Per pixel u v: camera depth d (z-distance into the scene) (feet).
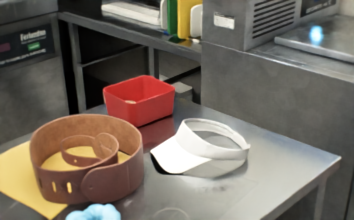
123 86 5.244
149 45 7.332
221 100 6.401
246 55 5.872
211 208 3.829
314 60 5.627
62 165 4.363
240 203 3.880
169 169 4.242
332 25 6.427
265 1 5.817
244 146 4.532
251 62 5.862
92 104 10.469
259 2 5.757
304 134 5.739
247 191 4.016
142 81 5.381
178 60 9.805
